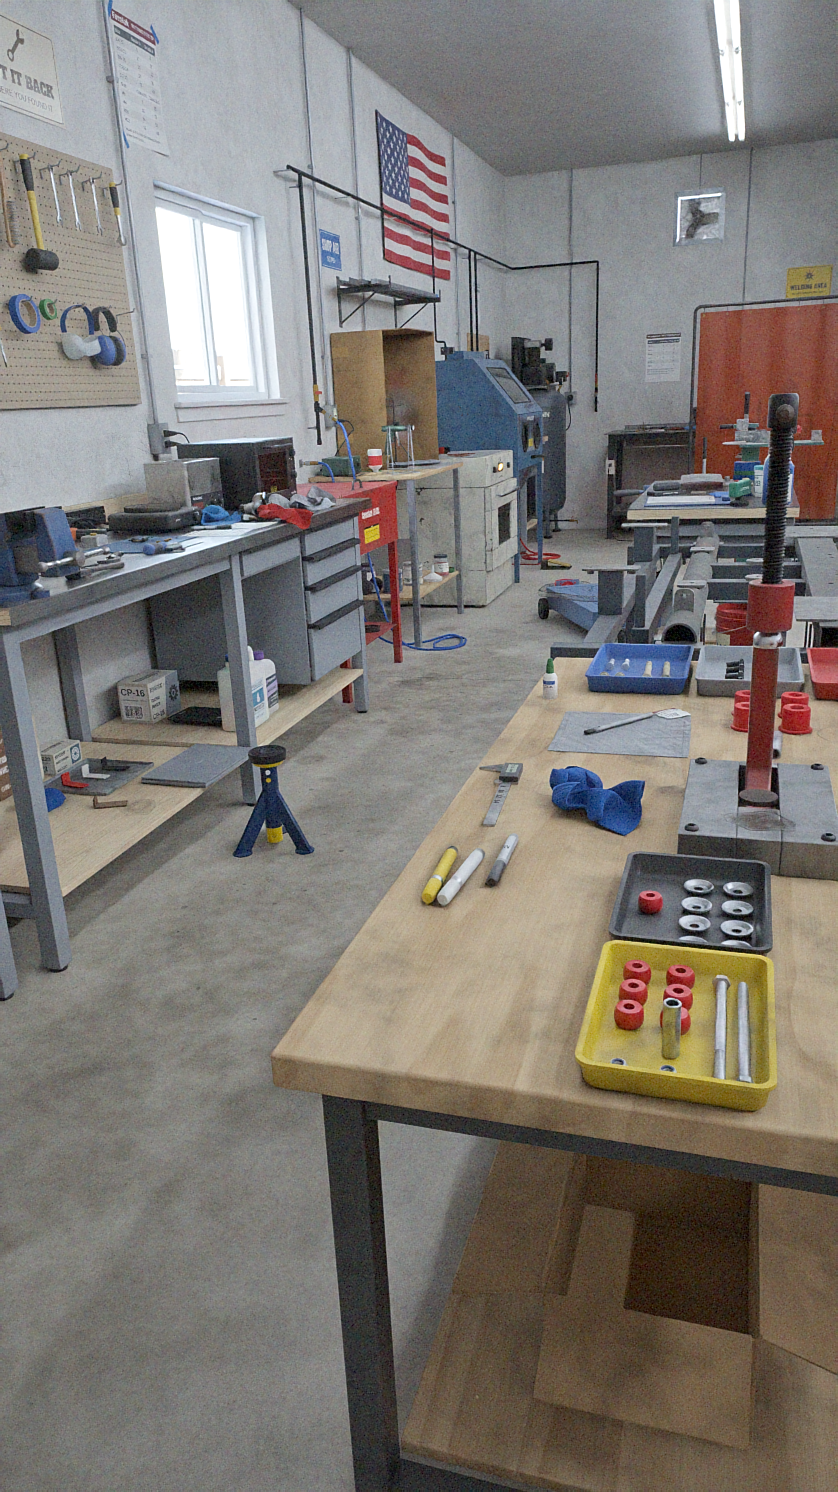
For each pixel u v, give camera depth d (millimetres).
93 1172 1876
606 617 2597
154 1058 2193
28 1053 2233
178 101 4158
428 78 6355
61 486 3567
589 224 9267
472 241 8436
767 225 8879
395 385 6177
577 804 1409
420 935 1117
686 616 2334
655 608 2673
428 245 7260
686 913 1131
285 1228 1727
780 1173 861
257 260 4985
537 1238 1212
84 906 2881
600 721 1799
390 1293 1593
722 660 2132
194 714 3841
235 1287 1618
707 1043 908
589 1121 851
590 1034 896
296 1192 1804
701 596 2605
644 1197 1414
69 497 3612
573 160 8828
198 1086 2096
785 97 7219
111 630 3889
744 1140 815
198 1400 1440
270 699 3842
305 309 5407
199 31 4286
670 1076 825
